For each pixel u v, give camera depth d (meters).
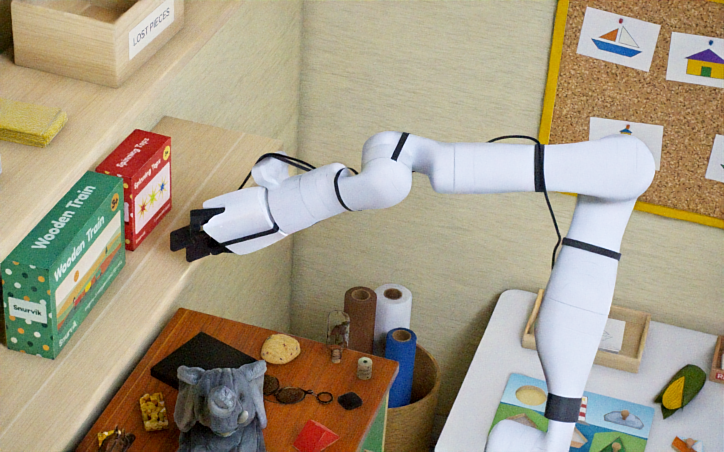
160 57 2.039
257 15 2.994
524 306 3.398
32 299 2.018
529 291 3.465
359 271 3.589
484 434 3.032
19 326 2.050
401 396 3.333
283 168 2.167
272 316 3.568
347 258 3.580
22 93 1.936
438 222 3.448
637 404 3.115
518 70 3.191
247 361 2.724
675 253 3.295
